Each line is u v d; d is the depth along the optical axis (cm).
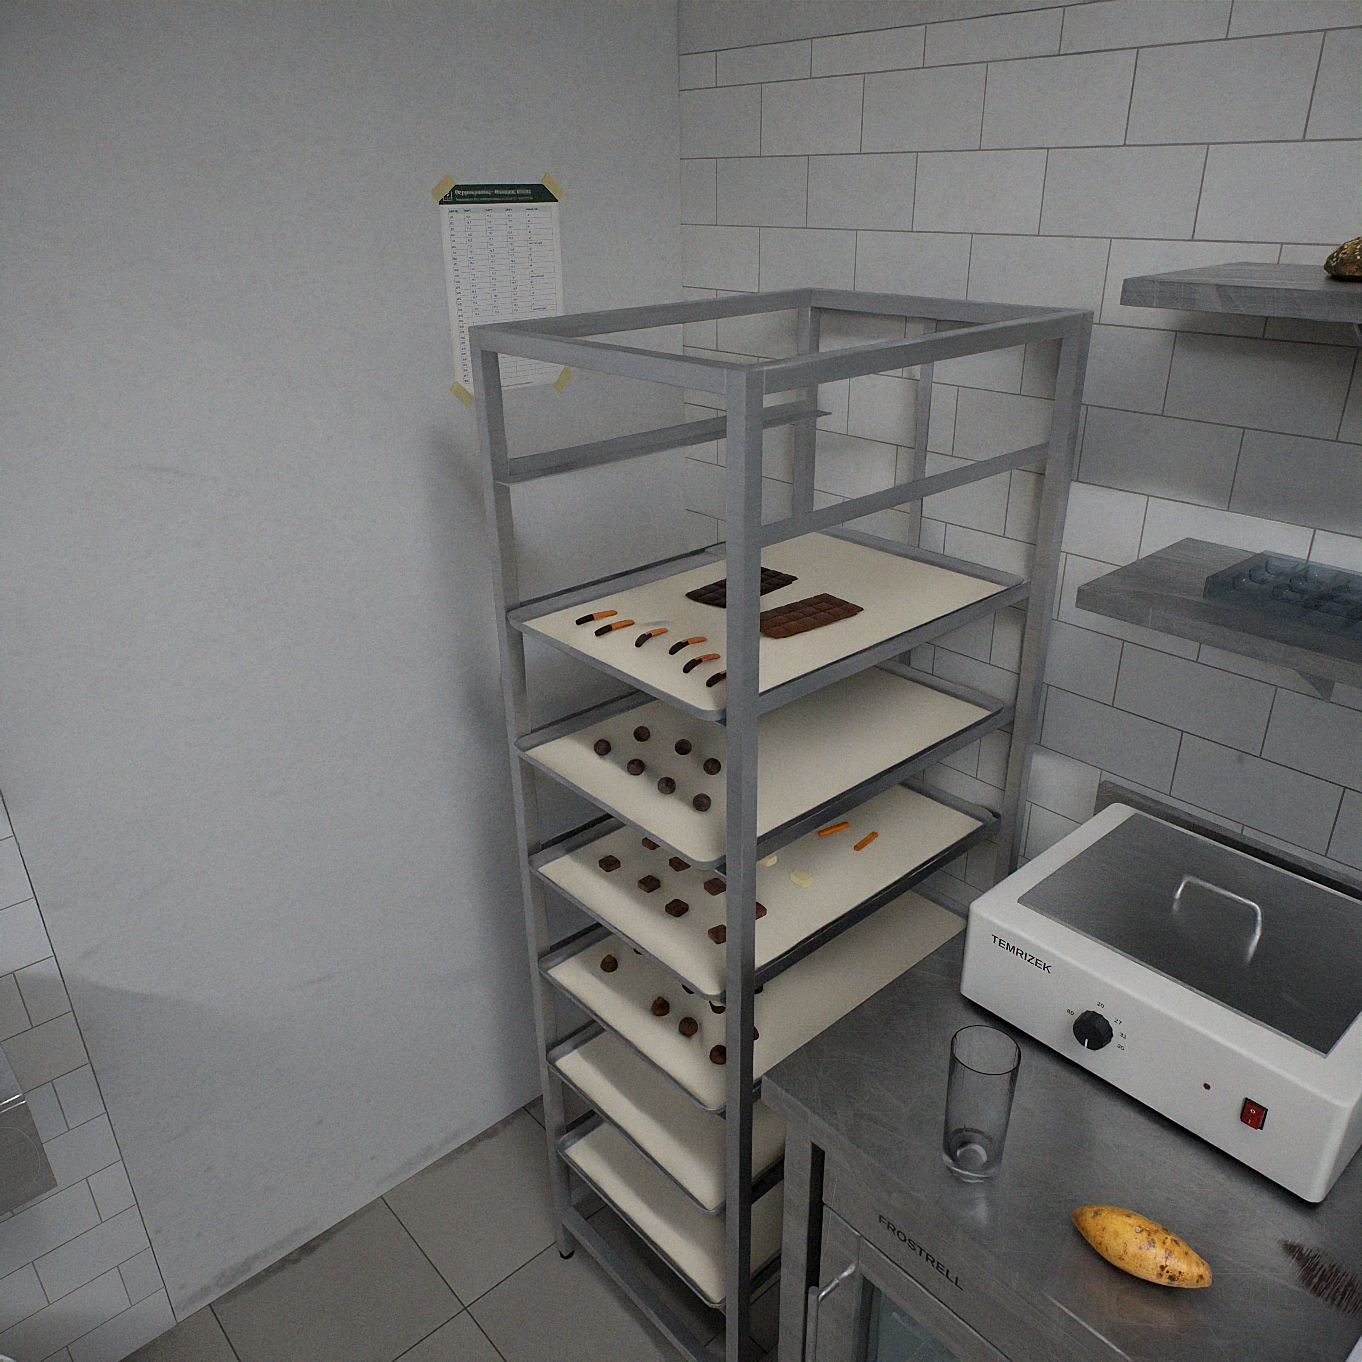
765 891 151.9
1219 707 139.7
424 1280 194.5
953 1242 101.4
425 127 151.8
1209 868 126.4
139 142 129.7
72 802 148.5
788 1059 119.5
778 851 160.7
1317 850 135.7
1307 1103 97.8
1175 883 123.8
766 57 162.4
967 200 144.9
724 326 185.4
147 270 134.4
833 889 152.0
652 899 150.7
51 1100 159.7
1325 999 106.4
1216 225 123.0
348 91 143.5
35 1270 166.6
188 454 144.4
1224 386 127.6
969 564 156.3
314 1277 195.4
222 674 156.9
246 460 149.7
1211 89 119.3
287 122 139.8
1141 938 115.2
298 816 172.5
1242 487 129.4
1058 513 142.6
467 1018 211.3
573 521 190.6
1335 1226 99.7
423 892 194.2
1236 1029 103.7
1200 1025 104.3
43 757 144.2
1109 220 131.8
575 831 164.4
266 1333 186.1
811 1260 128.9
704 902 149.8
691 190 181.7
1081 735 156.4
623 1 165.9
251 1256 194.0
